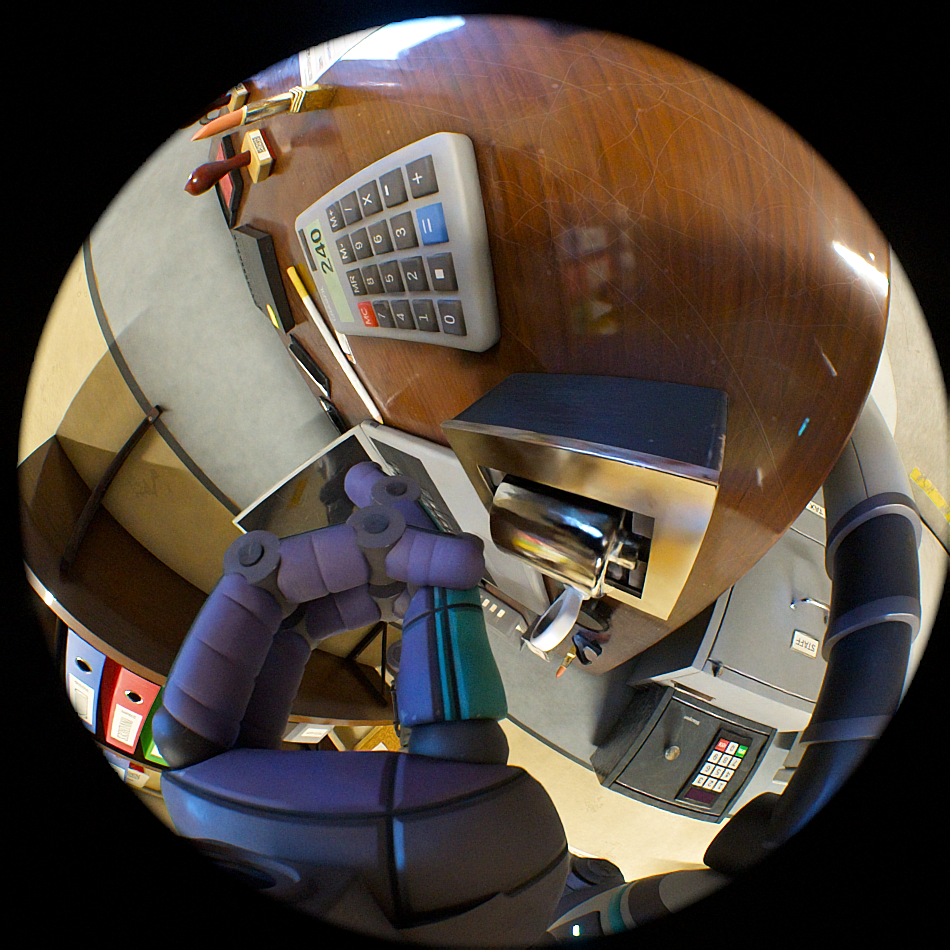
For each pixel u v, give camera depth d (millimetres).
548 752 618
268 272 190
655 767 319
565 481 87
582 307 87
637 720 461
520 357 124
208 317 260
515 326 112
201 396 305
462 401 180
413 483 68
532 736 669
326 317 214
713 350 65
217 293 253
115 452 180
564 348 105
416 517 59
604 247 65
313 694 444
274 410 427
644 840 268
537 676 807
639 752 358
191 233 147
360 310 140
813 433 50
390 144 58
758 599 321
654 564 84
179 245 142
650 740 369
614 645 352
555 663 822
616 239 60
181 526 324
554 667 814
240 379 354
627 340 85
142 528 249
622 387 90
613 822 369
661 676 427
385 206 78
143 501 248
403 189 68
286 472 487
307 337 282
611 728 620
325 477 329
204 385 303
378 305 128
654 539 76
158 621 194
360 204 81
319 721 385
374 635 816
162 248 116
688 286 57
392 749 684
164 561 296
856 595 75
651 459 62
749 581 349
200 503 352
